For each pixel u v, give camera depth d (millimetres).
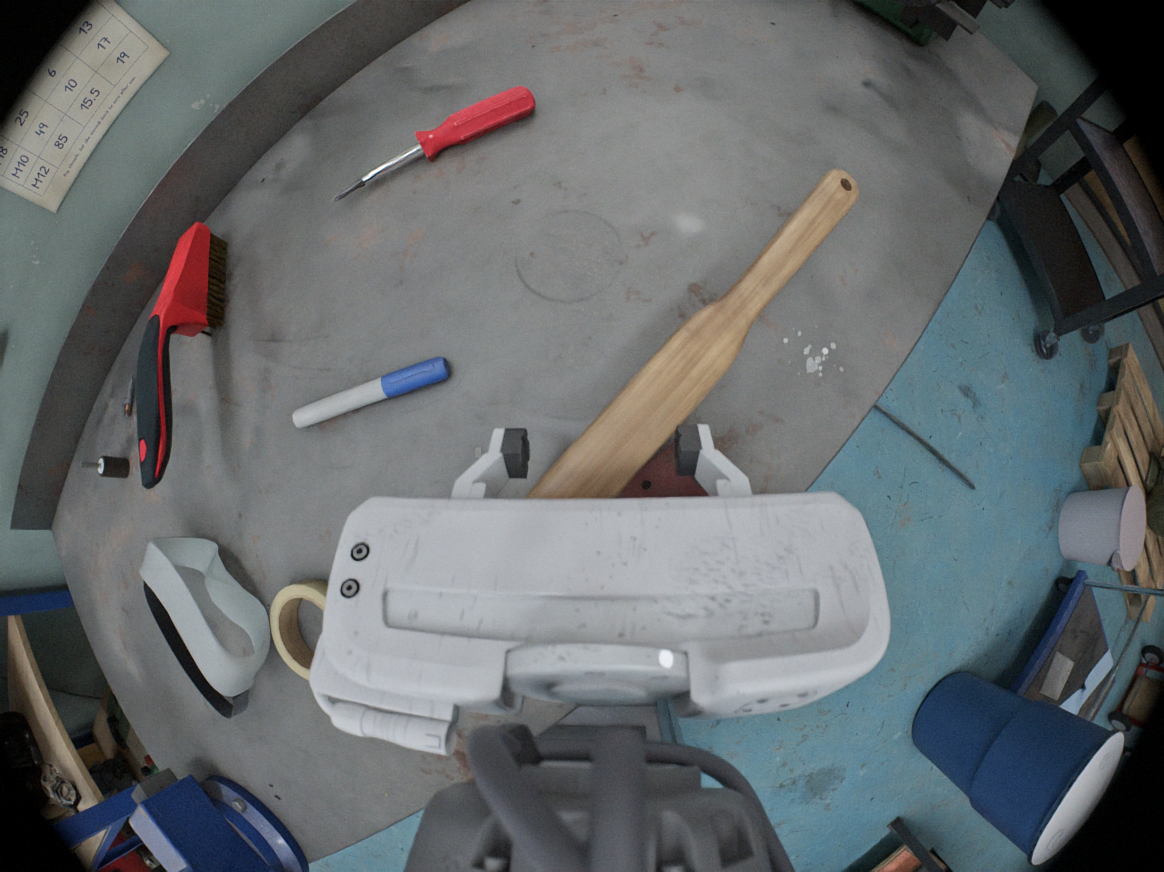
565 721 948
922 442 1042
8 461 262
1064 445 964
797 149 294
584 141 313
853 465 1082
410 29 354
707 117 306
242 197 357
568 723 946
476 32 350
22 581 336
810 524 136
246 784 282
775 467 270
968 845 772
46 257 210
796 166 292
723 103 306
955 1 244
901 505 1049
